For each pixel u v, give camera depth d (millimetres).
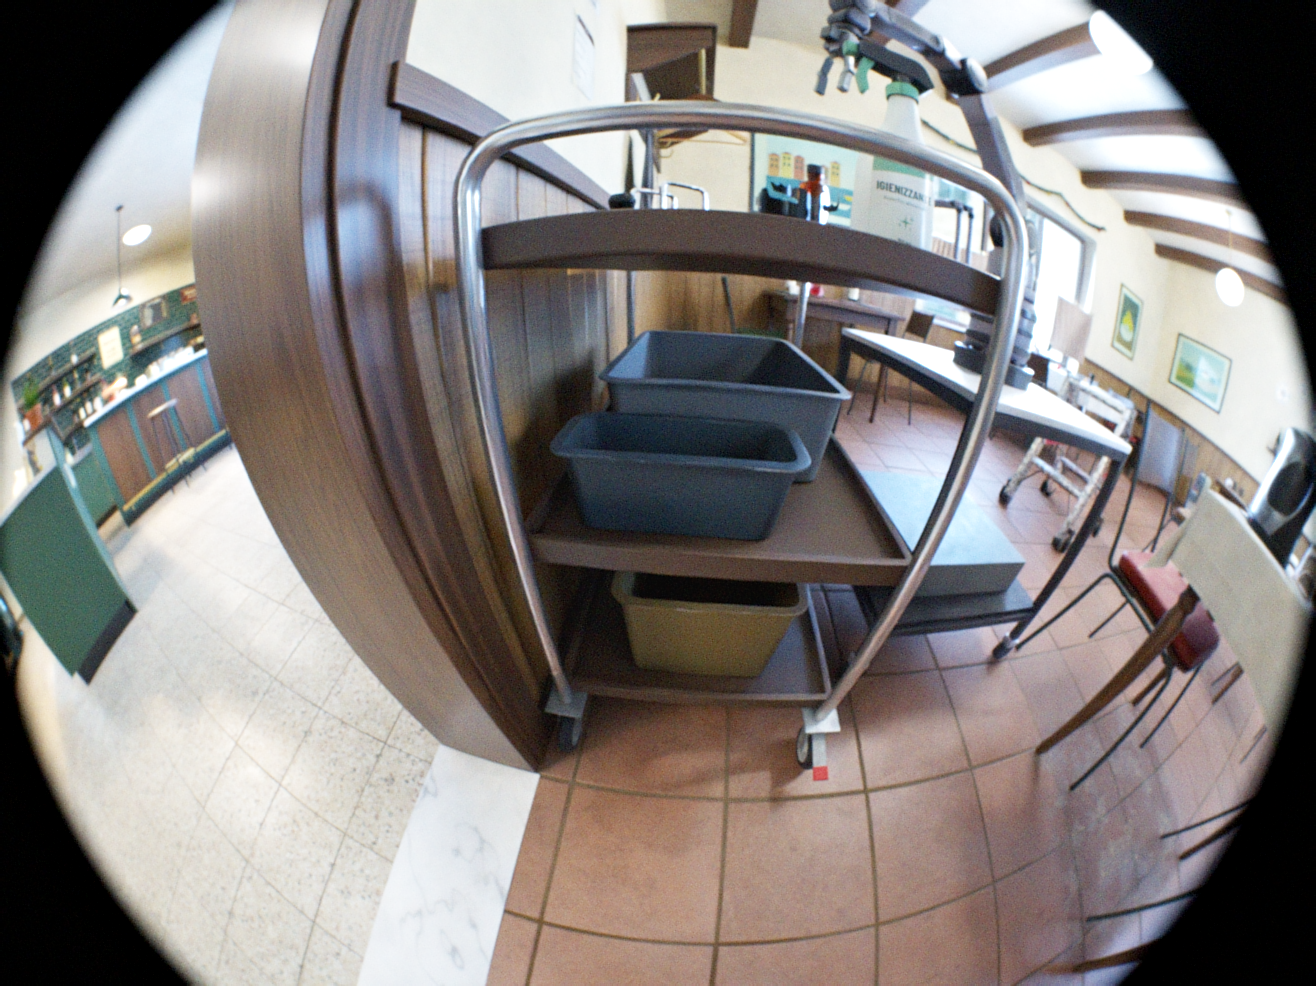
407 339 259
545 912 381
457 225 226
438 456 331
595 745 682
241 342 170
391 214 194
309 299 156
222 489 1548
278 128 73
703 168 2053
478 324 279
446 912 337
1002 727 587
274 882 222
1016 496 1529
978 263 1965
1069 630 767
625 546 431
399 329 246
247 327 163
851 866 428
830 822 515
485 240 255
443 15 104
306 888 256
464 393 380
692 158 2013
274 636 768
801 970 267
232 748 430
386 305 224
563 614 805
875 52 139
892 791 542
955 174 153
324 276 161
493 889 400
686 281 2591
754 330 2391
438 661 377
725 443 505
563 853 484
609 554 437
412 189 213
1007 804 420
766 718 730
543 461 643
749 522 453
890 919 311
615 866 470
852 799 547
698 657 627
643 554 431
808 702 596
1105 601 822
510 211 386
